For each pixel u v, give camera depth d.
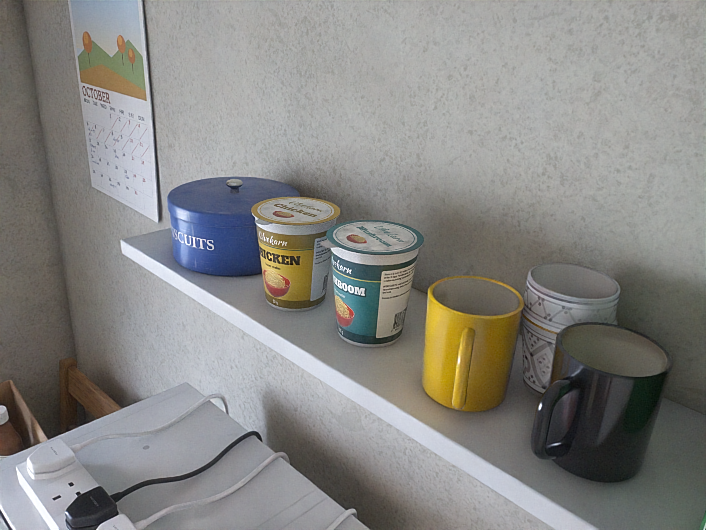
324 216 0.672
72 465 0.820
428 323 0.541
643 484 0.472
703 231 0.521
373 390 0.568
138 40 1.090
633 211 0.558
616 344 0.502
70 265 1.640
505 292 0.561
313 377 0.977
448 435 0.514
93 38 1.210
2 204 1.530
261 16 0.851
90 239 1.495
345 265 0.601
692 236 0.528
